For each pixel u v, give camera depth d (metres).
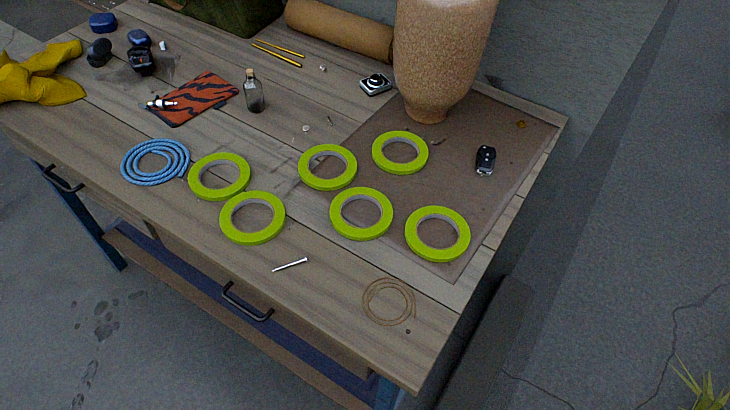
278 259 0.795
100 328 1.529
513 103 1.081
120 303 1.586
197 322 1.555
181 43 1.178
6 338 1.496
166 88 1.066
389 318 0.735
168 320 1.555
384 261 0.801
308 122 1.013
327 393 1.229
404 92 0.947
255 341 1.309
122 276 1.650
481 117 1.044
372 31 1.102
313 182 0.888
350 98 1.069
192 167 0.901
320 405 1.406
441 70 0.861
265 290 0.757
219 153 0.927
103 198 0.980
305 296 0.753
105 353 1.478
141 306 1.582
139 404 1.388
